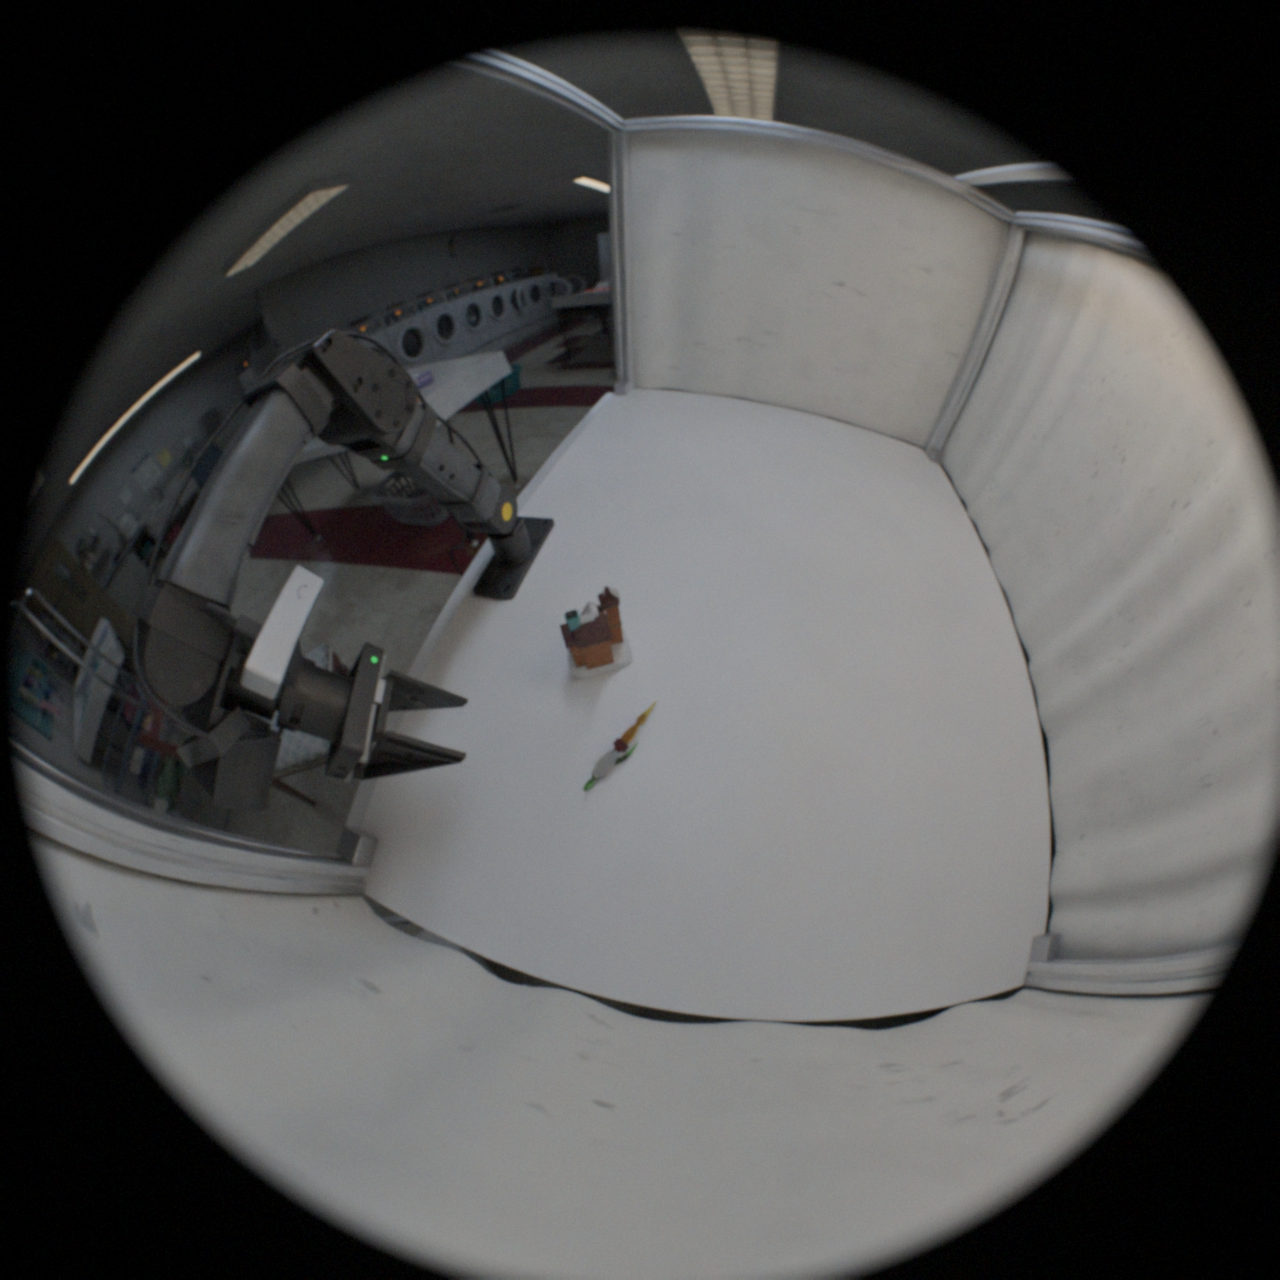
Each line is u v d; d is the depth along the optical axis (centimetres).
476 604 53.6
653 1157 8.2
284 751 83.6
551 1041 18.9
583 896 35.1
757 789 40.8
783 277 56.4
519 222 332.6
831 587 55.5
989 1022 17.8
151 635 8.0
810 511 64.9
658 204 43.1
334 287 172.1
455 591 55.4
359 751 21.1
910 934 31.1
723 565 57.2
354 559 189.5
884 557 59.7
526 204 218.5
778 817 39.2
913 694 46.5
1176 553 14.5
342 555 192.5
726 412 86.3
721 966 31.3
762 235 47.2
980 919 30.4
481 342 383.7
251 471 12.4
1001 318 38.7
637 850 37.7
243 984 7.6
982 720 44.2
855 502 67.5
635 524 61.8
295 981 11.6
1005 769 40.2
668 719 45.0
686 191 39.0
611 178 34.7
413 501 174.0
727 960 31.6
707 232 49.1
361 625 163.6
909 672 48.2
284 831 109.6
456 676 47.6
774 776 41.5
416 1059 11.7
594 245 471.5
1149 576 20.4
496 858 36.6
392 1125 5.1
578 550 58.7
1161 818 14.6
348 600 172.6
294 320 156.2
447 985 23.2
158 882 7.3
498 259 383.4
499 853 36.9
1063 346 24.0
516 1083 12.4
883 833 37.6
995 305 36.4
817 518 64.0
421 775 40.8
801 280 55.9
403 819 38.0
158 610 8.3
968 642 51.0
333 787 122.6
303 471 275.8
